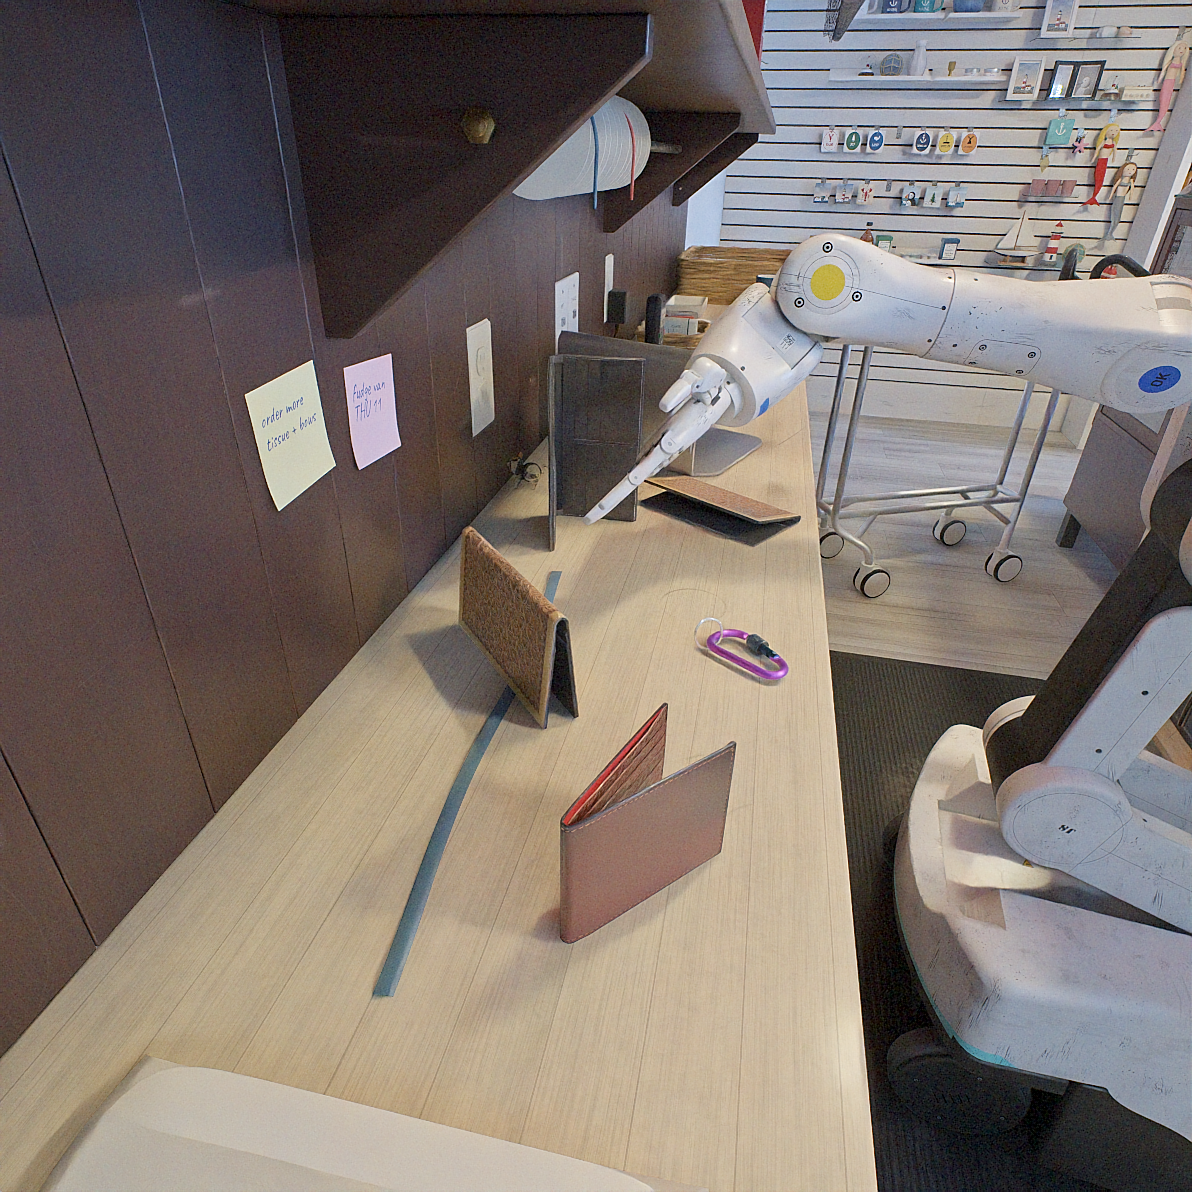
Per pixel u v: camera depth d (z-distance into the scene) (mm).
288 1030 359
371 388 592
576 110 423
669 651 642
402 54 429
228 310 425
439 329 704
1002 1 3317
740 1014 370
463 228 467
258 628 490
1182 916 1008
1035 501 3309
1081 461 2768
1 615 316
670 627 675
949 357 700
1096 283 672
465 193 457
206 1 382
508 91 426
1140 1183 1010
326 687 586
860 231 3952
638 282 1732
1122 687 921
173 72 367
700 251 2507
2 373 303
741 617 692
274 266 459
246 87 417
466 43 419
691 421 638
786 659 635
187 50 374
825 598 2529
